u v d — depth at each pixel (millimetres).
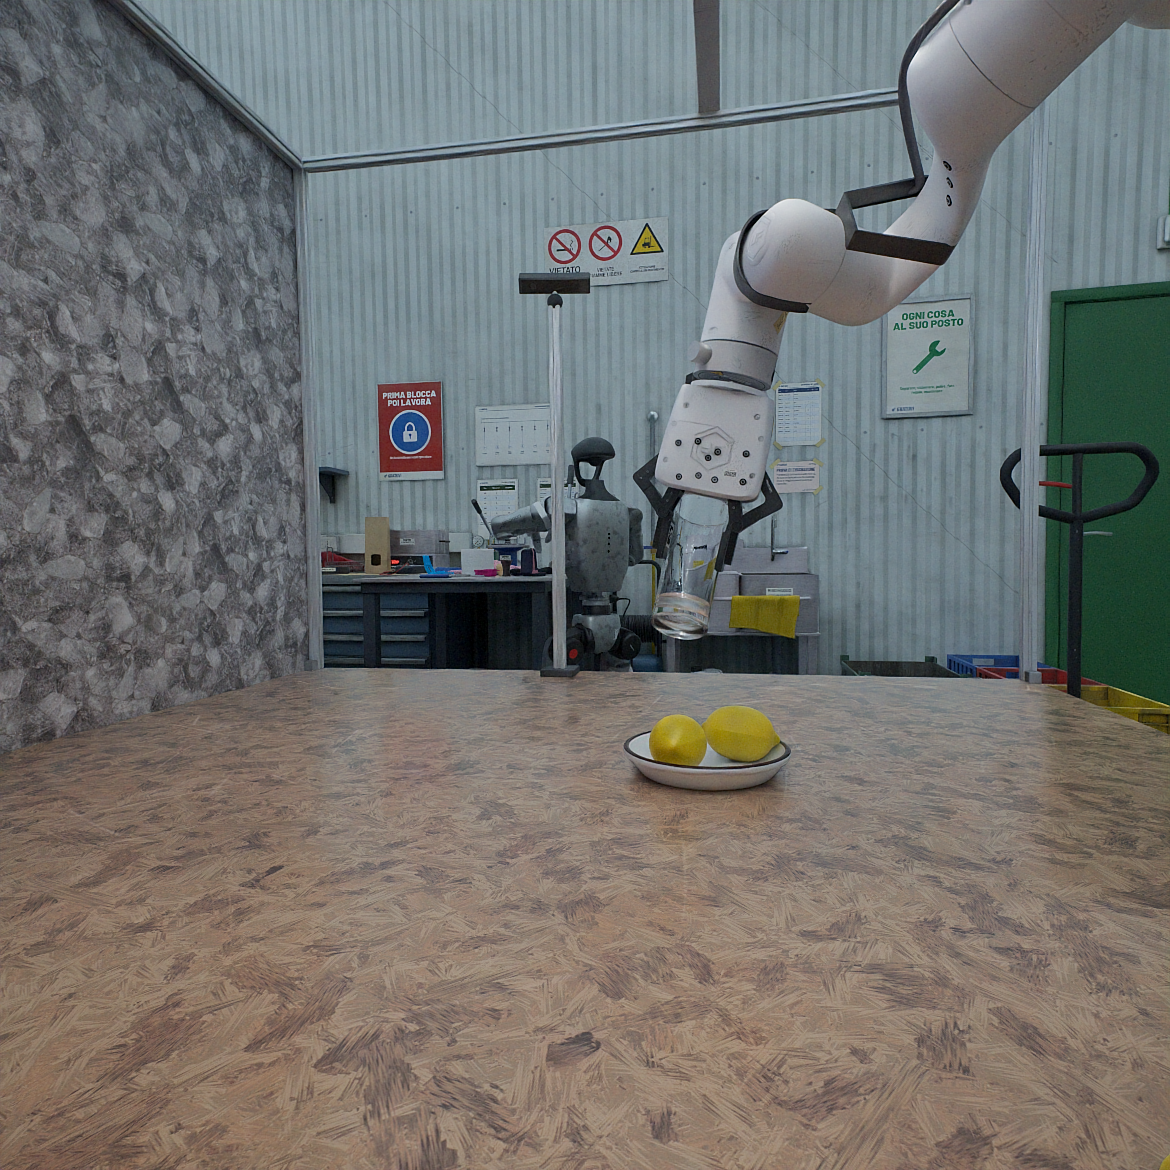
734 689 1172
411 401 3952
